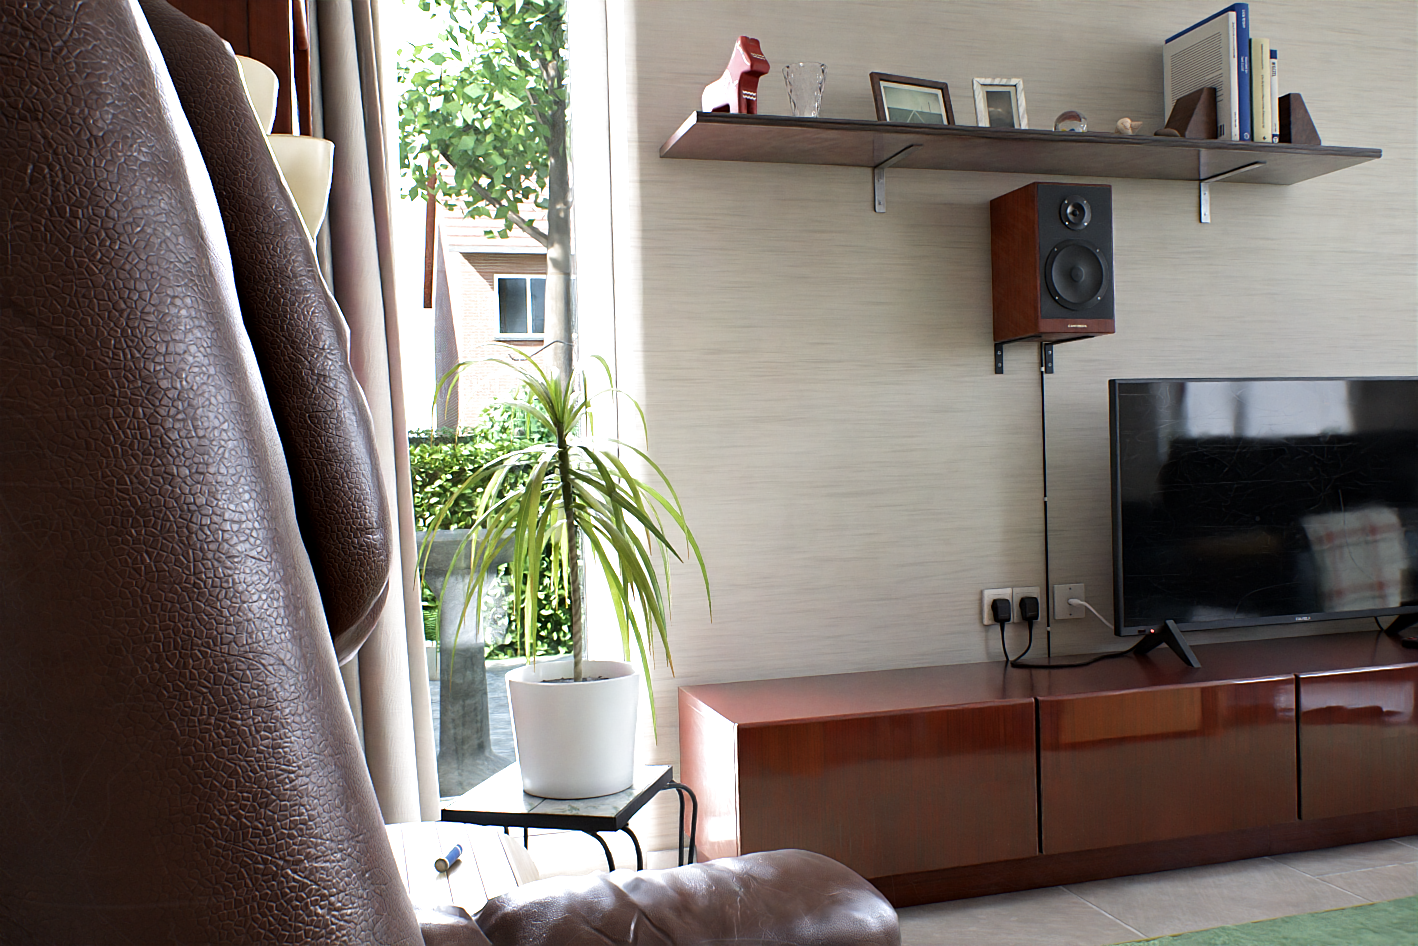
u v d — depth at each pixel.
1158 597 2.715
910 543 2.757
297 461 0.362
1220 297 2.980
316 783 0.252
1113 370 2.899
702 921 0.897
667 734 2.604
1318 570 2.833
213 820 0.233
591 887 0.905
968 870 2.408
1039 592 2.833
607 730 1.836
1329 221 3.068
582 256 2.752
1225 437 2.761
